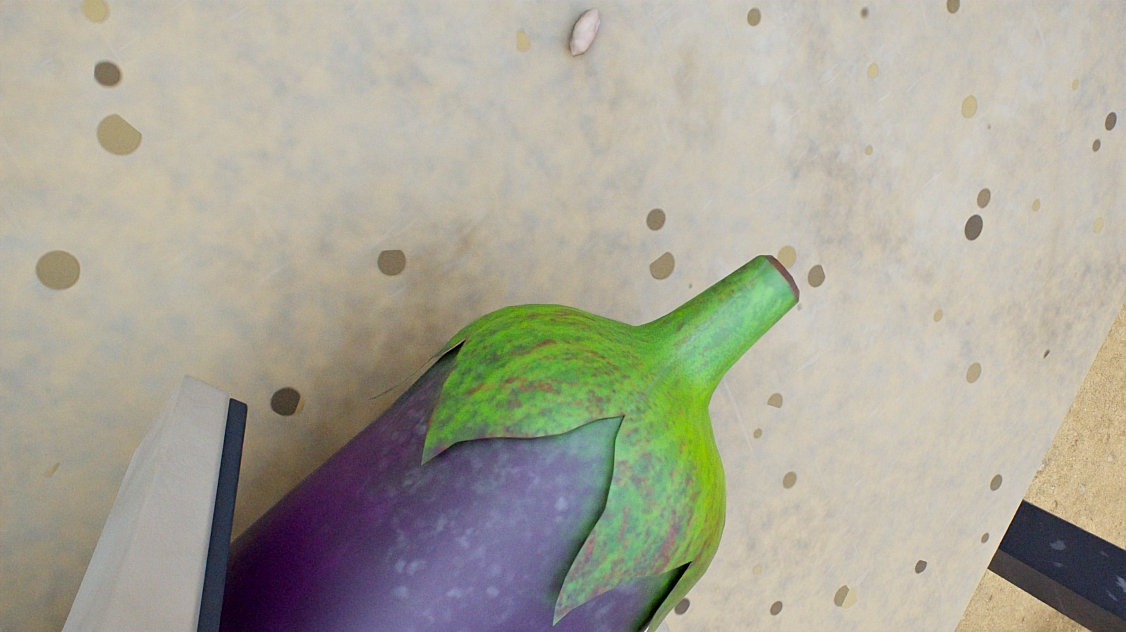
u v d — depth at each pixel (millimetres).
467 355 76
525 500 69
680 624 131
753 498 131
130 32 82
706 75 110
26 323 84
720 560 131
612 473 70
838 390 133
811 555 139
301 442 99
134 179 85
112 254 86
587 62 103
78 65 81
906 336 137
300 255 94
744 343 82
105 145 84
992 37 129
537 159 103
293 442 99
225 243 90
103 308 87
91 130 83
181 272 89
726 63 111
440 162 98
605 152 106
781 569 137
